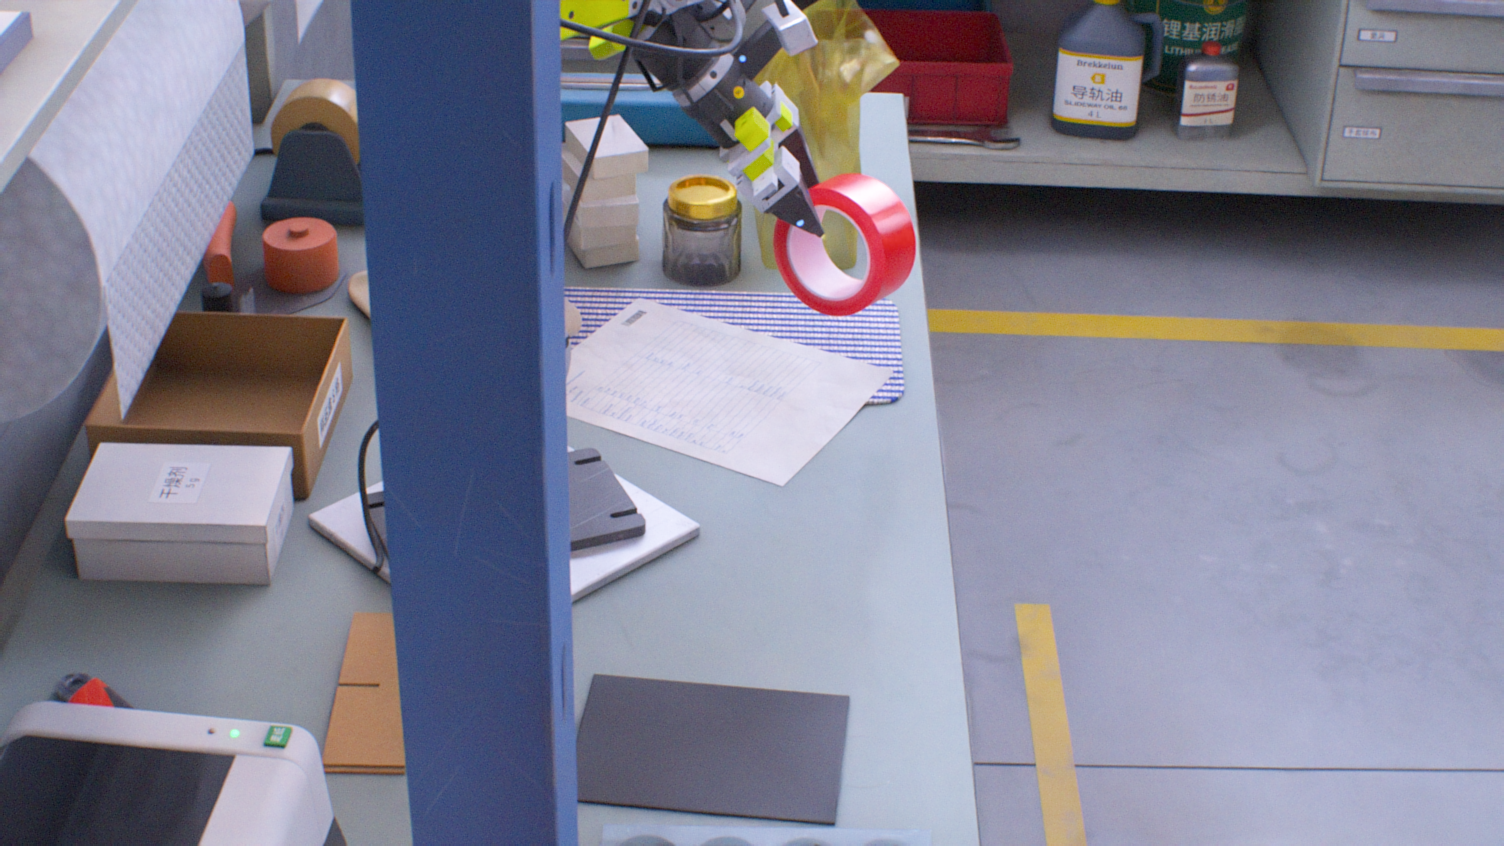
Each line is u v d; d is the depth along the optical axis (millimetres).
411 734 421
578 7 1620
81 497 1743
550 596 404
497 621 407
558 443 412
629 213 2194
